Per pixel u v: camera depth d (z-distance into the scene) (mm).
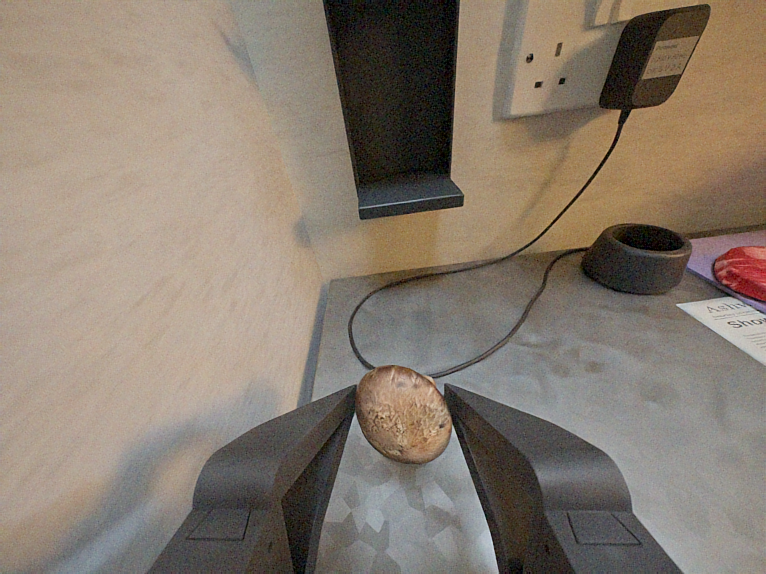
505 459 73
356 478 173
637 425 180
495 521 83
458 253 359
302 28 212
